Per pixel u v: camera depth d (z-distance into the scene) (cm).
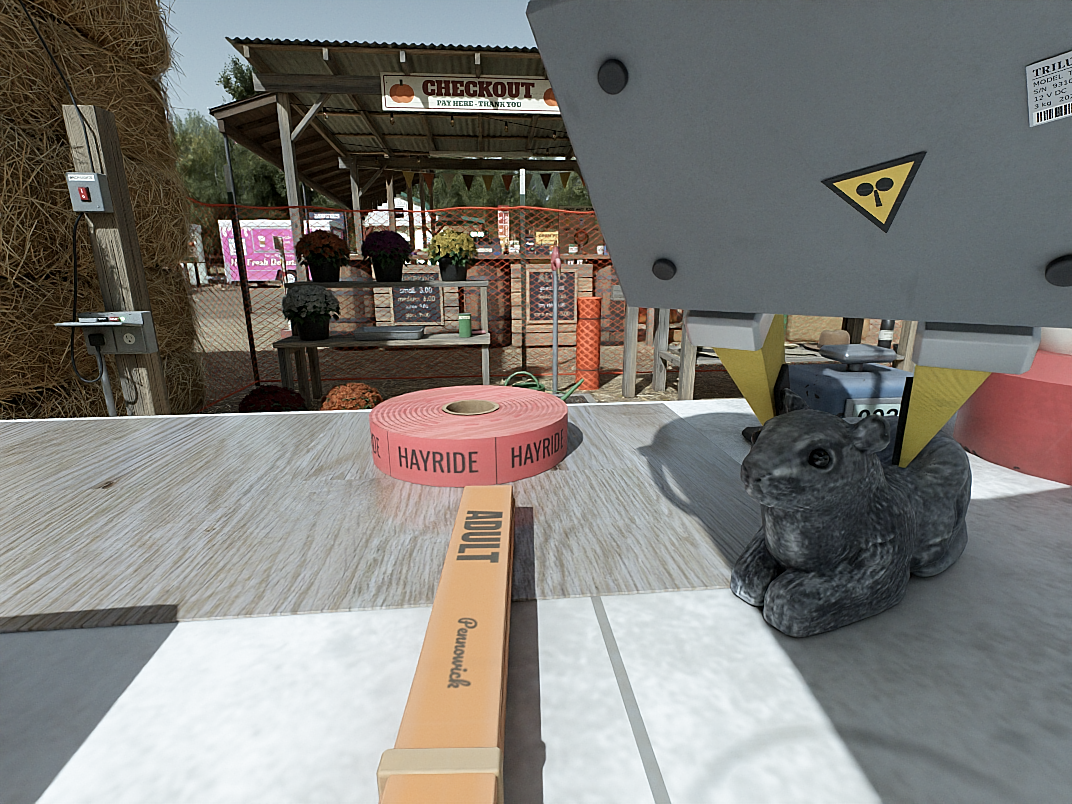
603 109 11.0
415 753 9.8
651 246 13.3
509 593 15.9
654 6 9.1
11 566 19.3
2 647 15.3
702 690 13.7
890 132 8.9
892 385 27.1
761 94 9.4
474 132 647.2
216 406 320.1
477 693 11.3
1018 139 8.1
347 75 451.2
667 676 14.2
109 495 25.2
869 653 15.0
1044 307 9.9
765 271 12.2
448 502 24.3
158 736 12.4
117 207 161.2
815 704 13.3
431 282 303.1
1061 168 8.2
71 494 25.3
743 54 9.0
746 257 12.2
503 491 21.0
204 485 26.2
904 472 17.2
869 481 15.1
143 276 172.6
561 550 20.2
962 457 17.1
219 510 23.6
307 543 20.8
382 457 27.4
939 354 12.0
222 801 10.9
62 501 24.5
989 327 11.3
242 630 16.0
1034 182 8.5
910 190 9.4
